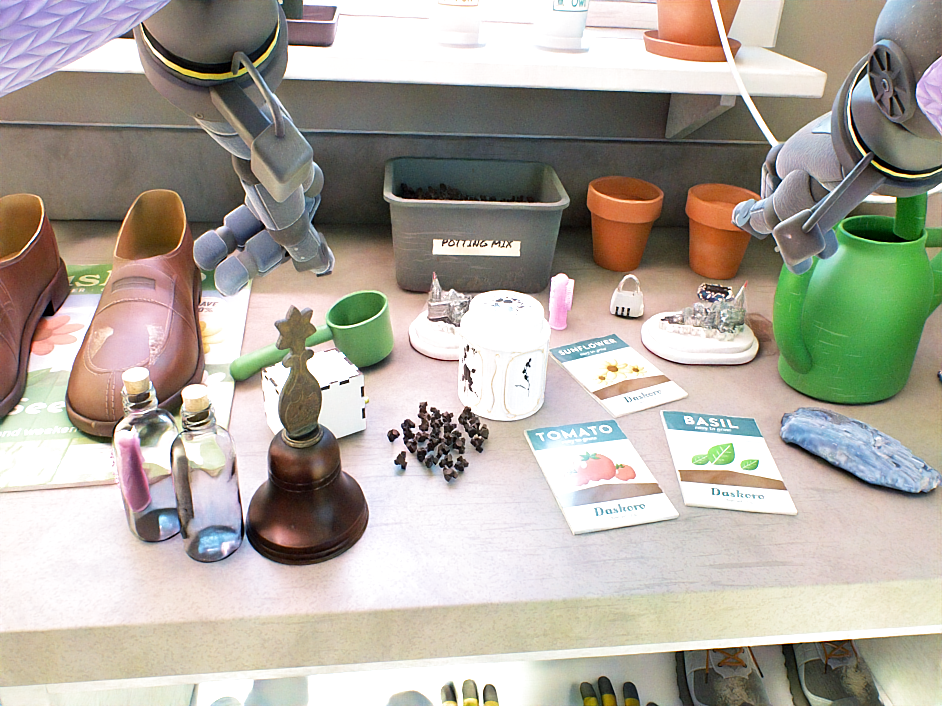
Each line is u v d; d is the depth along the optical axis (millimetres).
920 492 576
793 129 1013
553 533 515
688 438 612
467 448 589
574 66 768
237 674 493
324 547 479
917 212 654
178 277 664
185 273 692
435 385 662
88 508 508
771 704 874
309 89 914
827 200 323
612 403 649
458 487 549
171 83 311
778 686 944
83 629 429
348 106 928
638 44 897
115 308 616
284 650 455
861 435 581
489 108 951
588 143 965
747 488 563
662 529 524
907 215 661
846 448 579
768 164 463
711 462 587
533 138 966
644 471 572
